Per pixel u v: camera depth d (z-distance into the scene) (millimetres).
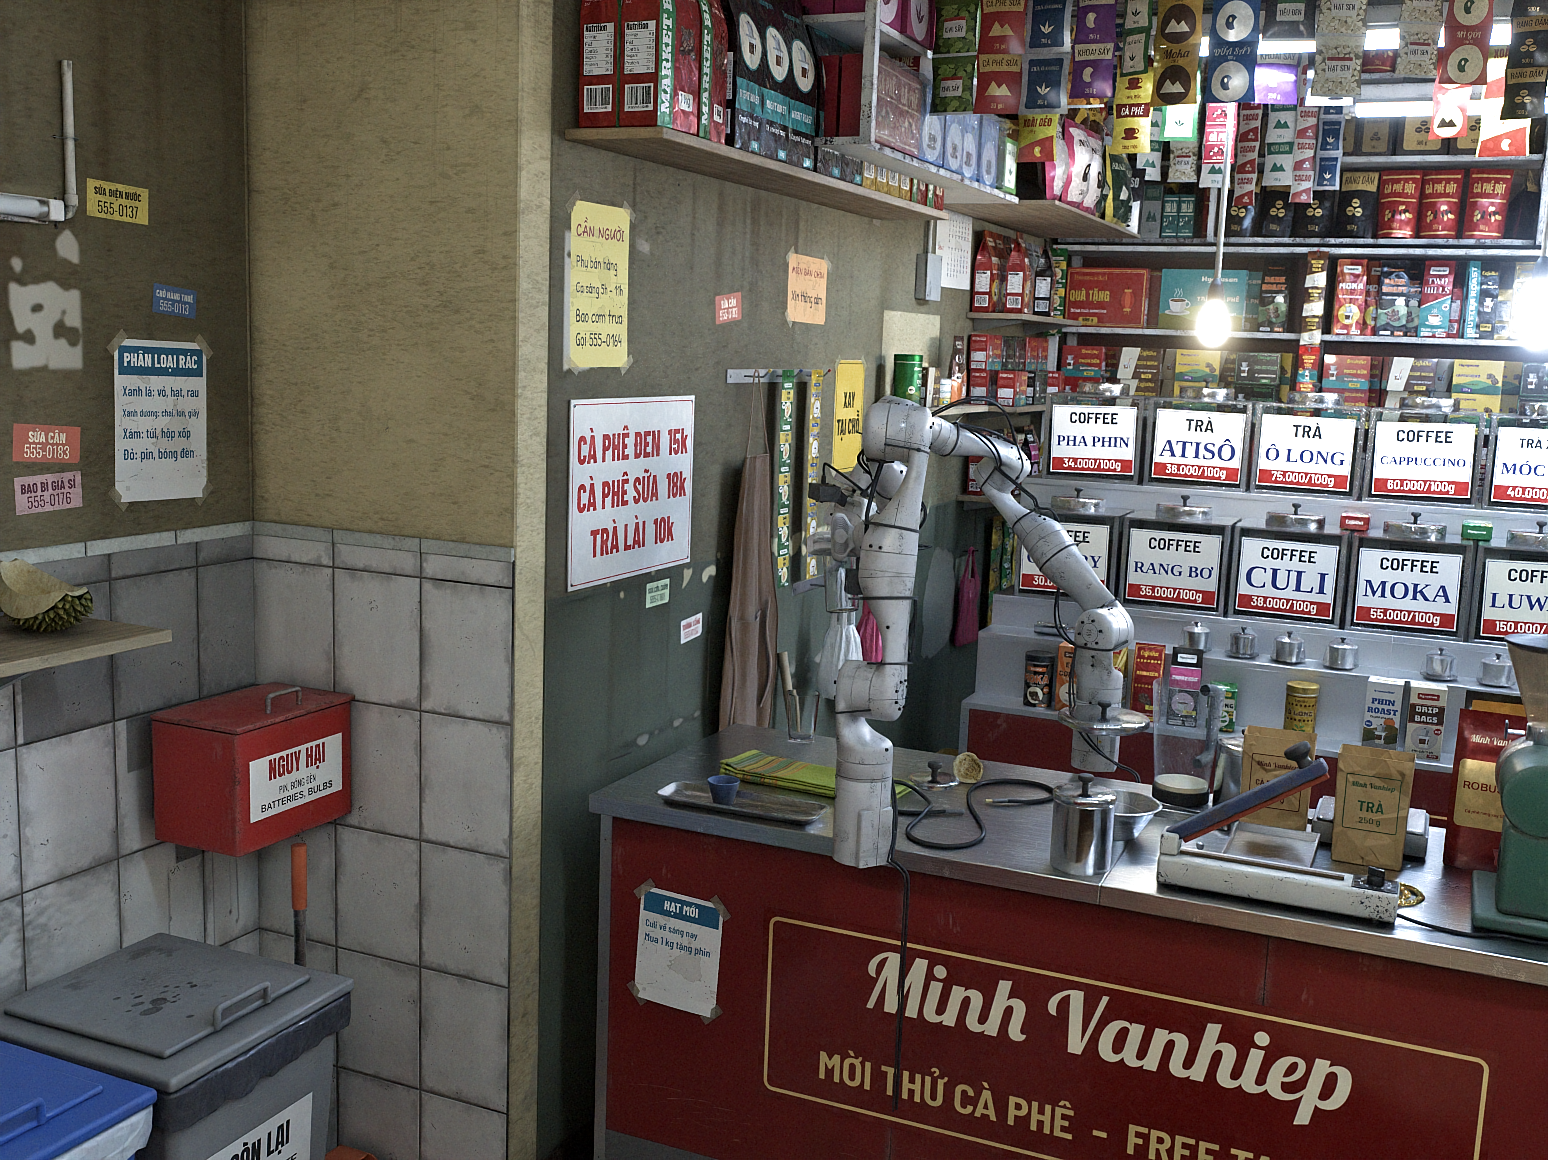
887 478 2566
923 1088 2655
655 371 3107
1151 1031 2475
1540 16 3051
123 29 2552
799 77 3156
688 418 3249
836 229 3910
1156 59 3373
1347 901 2332
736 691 3546
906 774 3036
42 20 2408
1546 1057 2238
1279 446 4356
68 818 2600
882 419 2434
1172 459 4481
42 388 2475
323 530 2860
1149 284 5679
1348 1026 2347
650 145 2748
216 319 2805
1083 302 5732
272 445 2895
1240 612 4226
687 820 2745
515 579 2713
